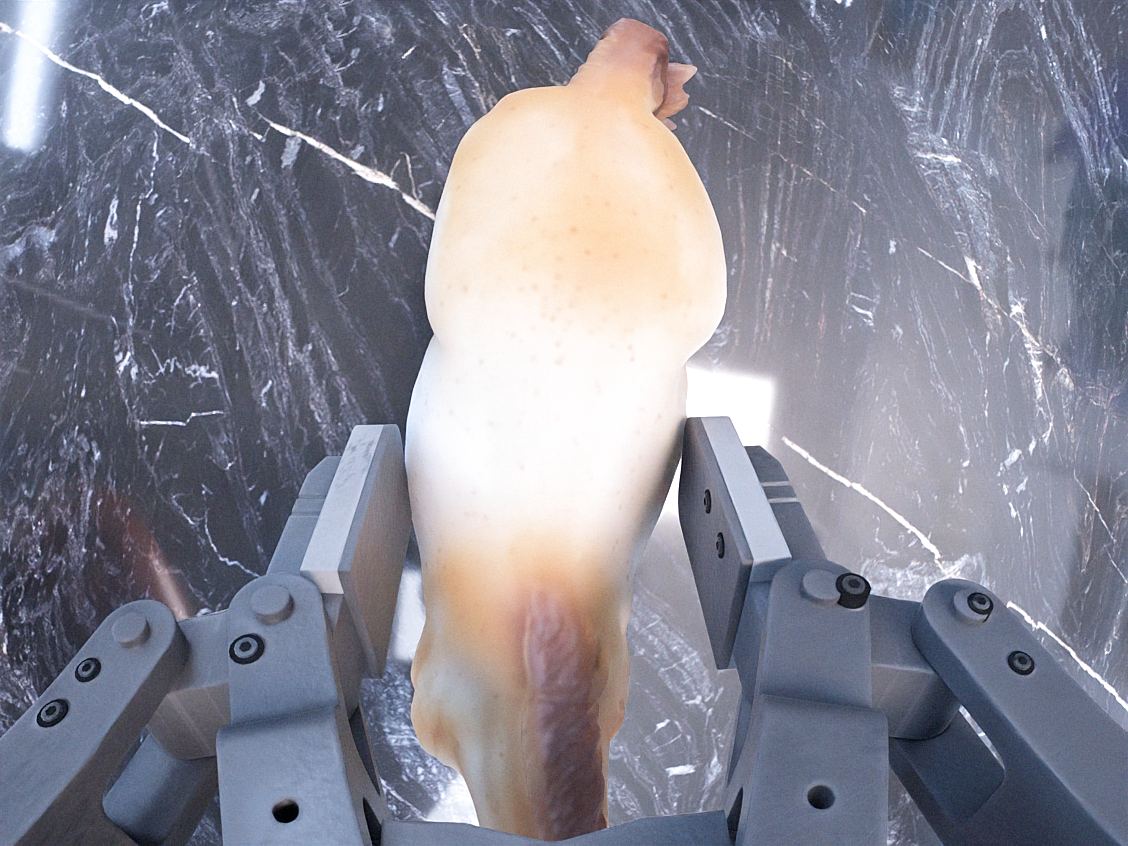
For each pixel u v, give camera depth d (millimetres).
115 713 57
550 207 97
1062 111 245
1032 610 248
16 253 200
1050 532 248
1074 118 246
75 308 204
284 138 212
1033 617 249
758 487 94
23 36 198
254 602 71
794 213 231
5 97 198
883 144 234
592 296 97
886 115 234
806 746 53
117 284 206
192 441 212
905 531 239
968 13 238
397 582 106
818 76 231
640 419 105
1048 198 244
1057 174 245
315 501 98
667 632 230
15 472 203
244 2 207
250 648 67
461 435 104
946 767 72
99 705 58
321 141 213
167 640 67
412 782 223
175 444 211
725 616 89
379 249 217
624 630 109
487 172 102
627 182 100
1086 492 250
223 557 214
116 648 65
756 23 228
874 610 79
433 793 224
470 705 99
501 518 103
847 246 234
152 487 210
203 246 210
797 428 233
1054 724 56
